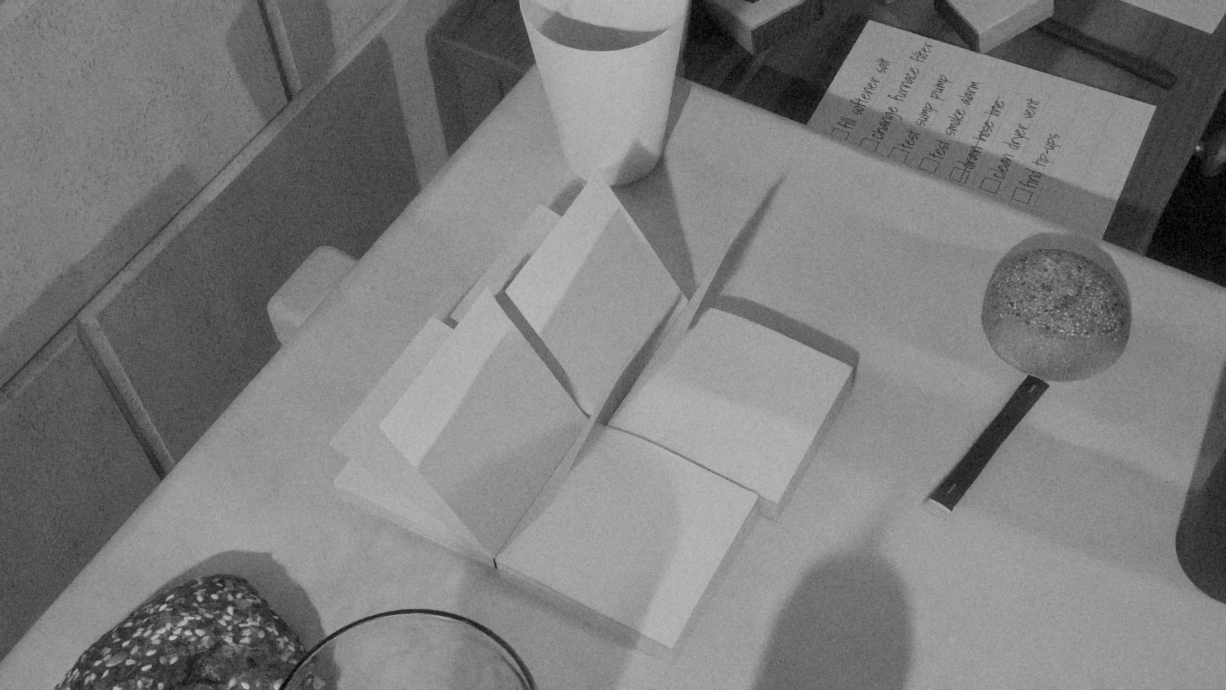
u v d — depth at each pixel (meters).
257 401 0.737
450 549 0.685
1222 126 1.999
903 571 0.671
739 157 0.824
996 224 0.790
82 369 0.866
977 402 0.724
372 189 1.069
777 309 0.761
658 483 0.676
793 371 0.711
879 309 0.759
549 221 0.740
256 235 0.965
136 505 0.971
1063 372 0.712
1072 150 0.946
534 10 0.760
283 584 0.676
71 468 0.895
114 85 0.791
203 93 0.858
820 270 0.775
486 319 0.656
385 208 1.097
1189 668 0.640
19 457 0.849
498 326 0.662
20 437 0.842
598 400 0.696
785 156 0.824
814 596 0.665
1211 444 0.706
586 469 0.684
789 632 0.655
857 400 0.727
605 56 0.715
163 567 0.683
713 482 0.676
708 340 0.724
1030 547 0.677
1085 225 0.909
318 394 0.738
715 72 1.007
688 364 0.717
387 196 1.092
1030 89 0.979
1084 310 0.711
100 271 0.844
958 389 0.729
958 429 0.715
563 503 0.674
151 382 0.930
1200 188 1.937
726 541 0.659
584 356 0.688
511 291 0.655
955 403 0.724
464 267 0.783
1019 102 0.972
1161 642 0.647
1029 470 0.700
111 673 0.610
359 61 0.987
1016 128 0.958
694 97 0.853
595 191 0.694
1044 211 0.916
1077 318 0.709
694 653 0.651
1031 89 0.979
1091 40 1.001
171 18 0.808
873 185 0.809
